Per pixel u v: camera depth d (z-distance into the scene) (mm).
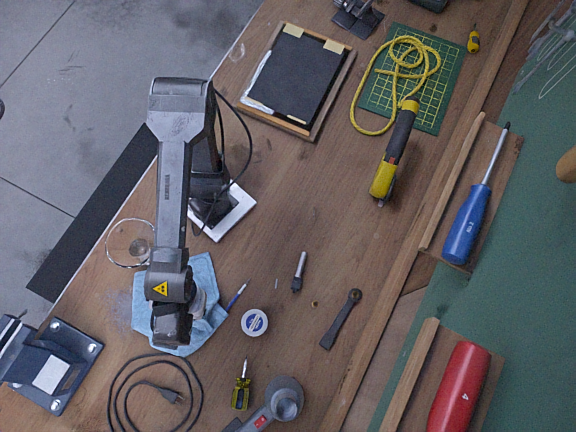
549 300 313
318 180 1060
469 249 475
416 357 318
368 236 1022
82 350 908
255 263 992
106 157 2004
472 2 1245
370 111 1122
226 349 933
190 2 2288
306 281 984
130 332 936
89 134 2036
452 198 520
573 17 606
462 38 1205
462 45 1198
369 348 830
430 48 1175
